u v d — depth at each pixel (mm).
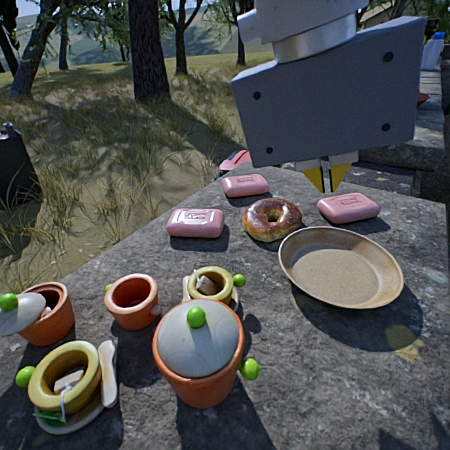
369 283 321
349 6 159
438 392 224
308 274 337
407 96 185
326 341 266
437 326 275
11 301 237
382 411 214
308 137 221
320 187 265
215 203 505
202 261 370
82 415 210
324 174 772
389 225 427
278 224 400
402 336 267
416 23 161
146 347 266
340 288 316
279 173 611
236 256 376
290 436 202
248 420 212
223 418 214
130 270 360
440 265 348
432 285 320
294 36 177
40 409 213
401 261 357
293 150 231
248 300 311
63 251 1505
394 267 320
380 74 181
